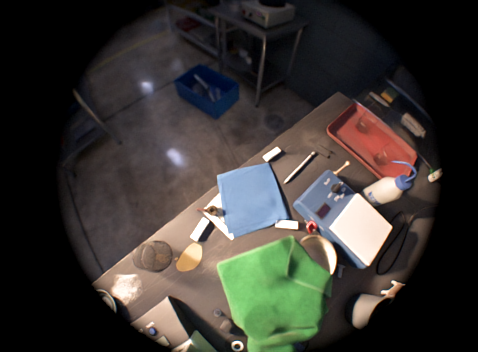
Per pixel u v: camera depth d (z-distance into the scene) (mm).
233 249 470
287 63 1857
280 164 593
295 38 1581
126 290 402
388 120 734
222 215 508
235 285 378
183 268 441
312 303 338
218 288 426
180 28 2380
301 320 323
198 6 1975
